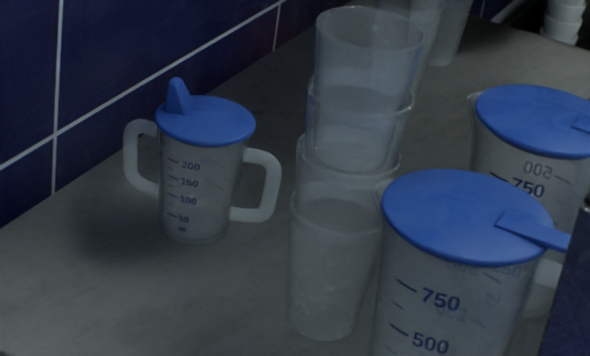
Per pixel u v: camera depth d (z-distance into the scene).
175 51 1.326
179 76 1.354
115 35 1.204
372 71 1.310
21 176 1.137
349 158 1.137
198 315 0.901
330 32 1.387
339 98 1.243
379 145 1.166
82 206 1.008
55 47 1.116
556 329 0.622
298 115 1.199
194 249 0.975
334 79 1.281
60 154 1.187
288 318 0.912
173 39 1.313
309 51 1.334
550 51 1.425
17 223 0.974
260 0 1.474
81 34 1.148
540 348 0.631
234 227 1.010
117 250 0.960
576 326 0.615
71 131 1.191
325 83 1.269
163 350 0.860
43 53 1.102
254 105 1.206
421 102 1.260
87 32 1.156
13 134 1.103
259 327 0.897
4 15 1.030
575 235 0.596
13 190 1.133
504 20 2.569
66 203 1.009
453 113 1.247
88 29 1.156
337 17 1.428
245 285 0.941
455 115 1.244
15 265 0.924
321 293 0.945
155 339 0.869
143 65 1.274
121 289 0.916
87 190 1.031
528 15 2.583
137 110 1.295
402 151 1.162
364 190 1.089
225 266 0.960
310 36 1.370
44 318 0.873
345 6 1.461
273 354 0.872
